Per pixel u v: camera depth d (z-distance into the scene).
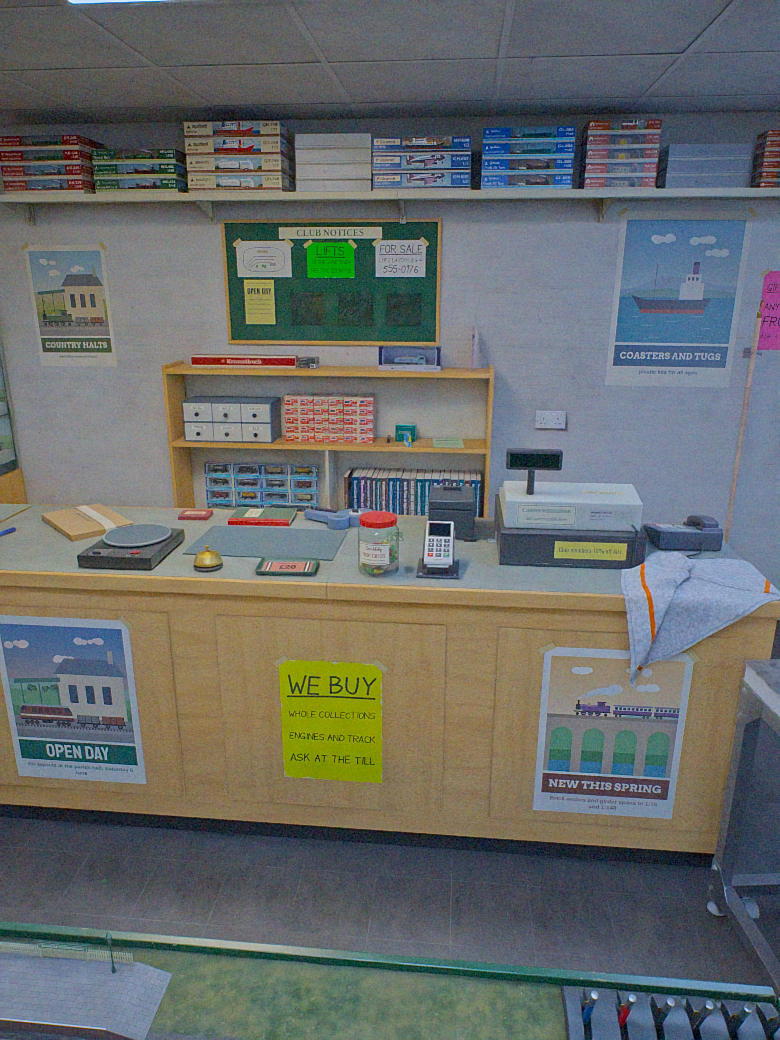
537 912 2.086
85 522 2.423
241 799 2.277
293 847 2.324
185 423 3.663
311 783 2.234
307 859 2.276
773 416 3.600
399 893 2.150
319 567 2.120
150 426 3.921
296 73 2.654
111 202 3.573
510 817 2.202
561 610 1.995
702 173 3.148
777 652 3.557
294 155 3.453
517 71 2.623
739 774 1.924
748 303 3.457
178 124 3.461
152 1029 0.891
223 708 2.183
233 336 3.721
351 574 2.069
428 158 3.124
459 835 2.248
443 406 3.728
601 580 2.031
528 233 3.458
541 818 2.192
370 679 2.106
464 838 2.298
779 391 3.562
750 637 1.967
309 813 2.278
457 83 2.781
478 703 2.105
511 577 2.051
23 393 3.934
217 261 3.632
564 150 3.066
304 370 3.528
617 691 2.042
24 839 2.355
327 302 3.627
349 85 2.815
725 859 2.007
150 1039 0.879
